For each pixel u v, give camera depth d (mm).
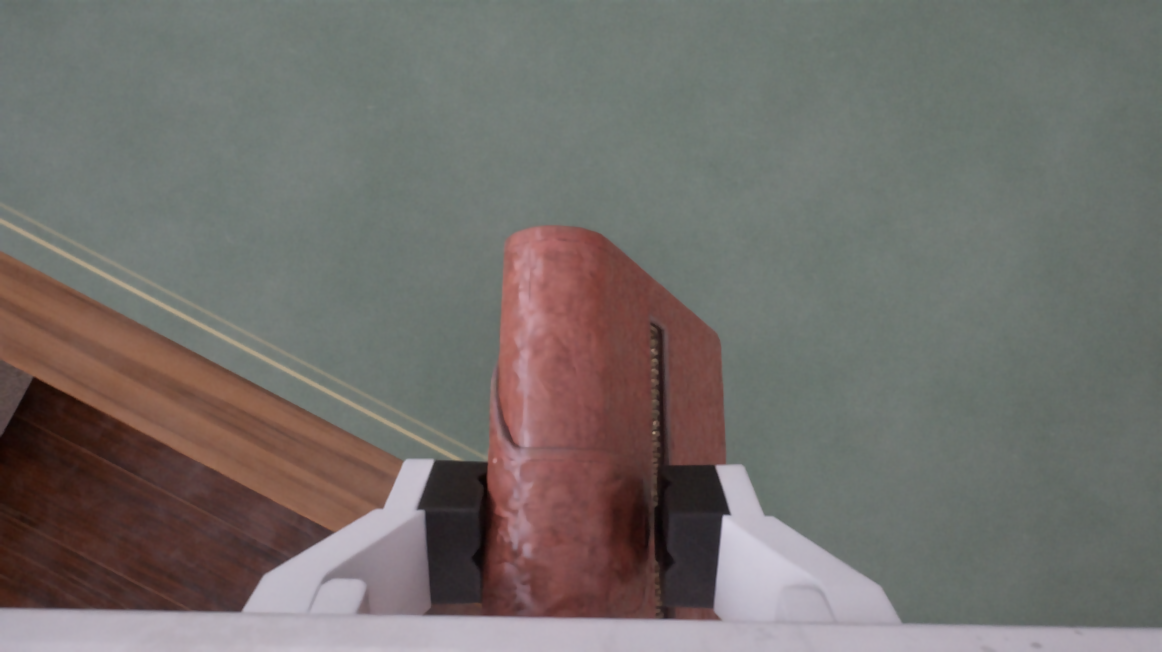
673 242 257
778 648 73
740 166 257
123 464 983
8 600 980
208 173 254
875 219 258
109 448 983
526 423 114
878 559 258
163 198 253
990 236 259
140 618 76
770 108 257
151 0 253
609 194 256
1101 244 260
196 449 254
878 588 93
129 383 254
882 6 258
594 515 110
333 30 254
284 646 72
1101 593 260
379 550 102
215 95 254
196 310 254
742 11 257
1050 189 259
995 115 259
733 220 257
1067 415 260
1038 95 259
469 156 255
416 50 255
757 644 74
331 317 255
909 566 259
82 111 253
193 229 254
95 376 253
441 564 113
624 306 132
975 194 259
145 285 253
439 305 255
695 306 257
